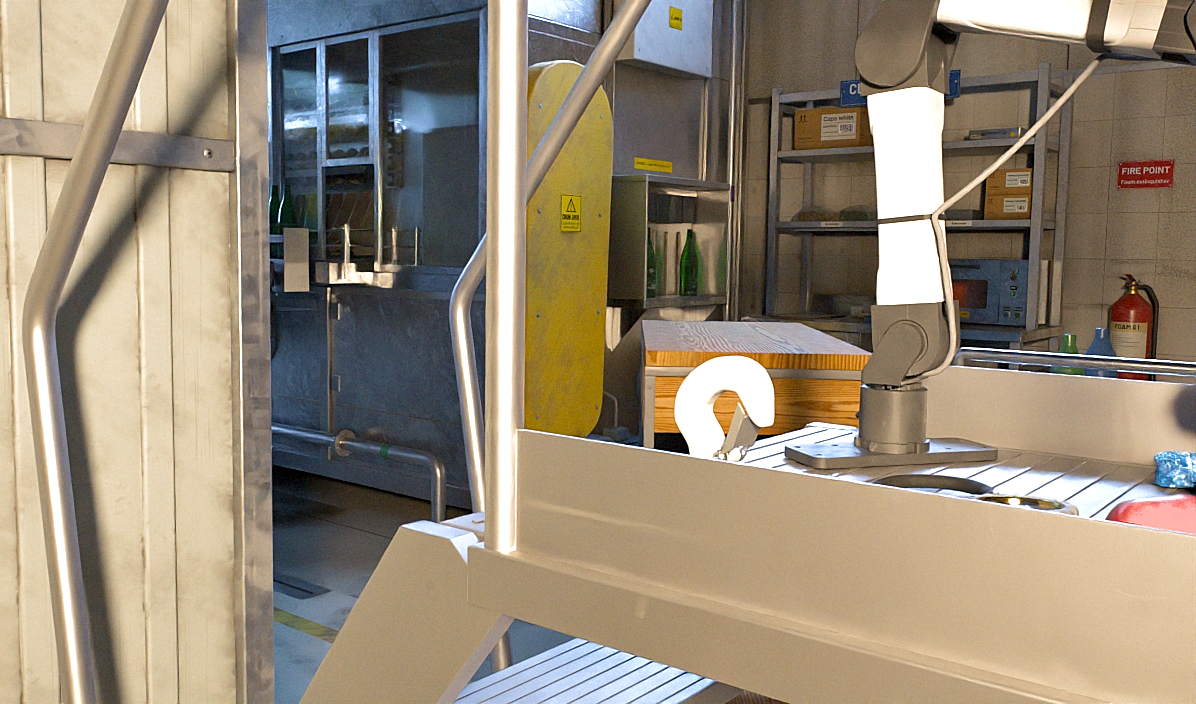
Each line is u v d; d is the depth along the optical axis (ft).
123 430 4.360
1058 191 15.375
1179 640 1.470
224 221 4.656
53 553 3.597
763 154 18.573
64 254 3.496
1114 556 1.517
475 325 13.649
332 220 18.922
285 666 9.983
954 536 1.663
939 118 3.217
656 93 15.922
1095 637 1.540
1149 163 14.750
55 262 3.504
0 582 4.021
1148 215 14.806
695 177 16.895
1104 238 15.180
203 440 4.648
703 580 1.967
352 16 14.832
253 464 4.774
